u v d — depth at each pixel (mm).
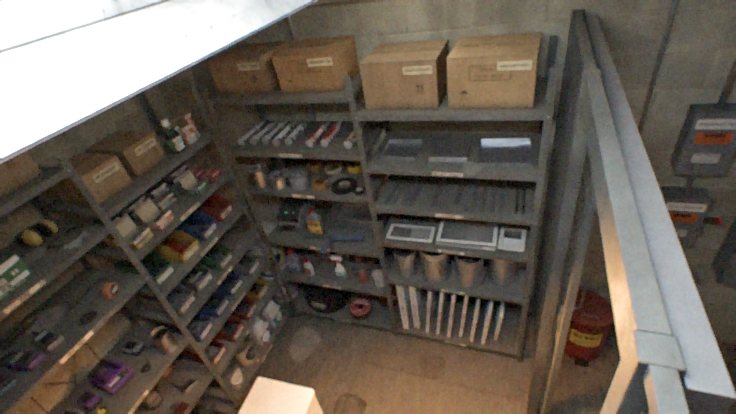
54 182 1611
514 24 1949
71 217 2126
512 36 1855
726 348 2663
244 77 2189
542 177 1882
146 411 2431
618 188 763
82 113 335
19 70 330
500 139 2180
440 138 2344
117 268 2232
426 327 2980
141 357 2279
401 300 2879
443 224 2482
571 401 2547
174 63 419
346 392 2835
